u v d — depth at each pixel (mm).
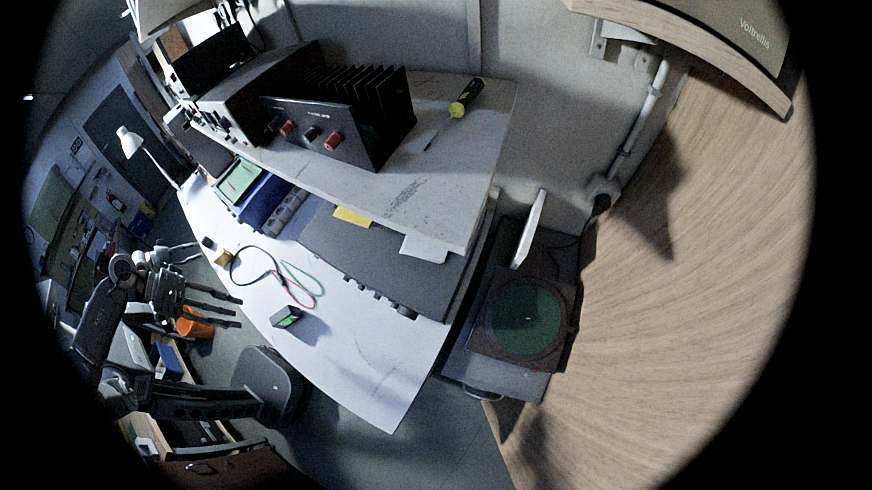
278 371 753
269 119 331
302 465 459
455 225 197
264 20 488
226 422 556
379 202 227
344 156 261
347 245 516
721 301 60
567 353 350
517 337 384
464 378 398
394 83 239
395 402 349
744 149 68
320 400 814
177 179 2635
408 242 493
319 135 246
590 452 85
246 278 602
